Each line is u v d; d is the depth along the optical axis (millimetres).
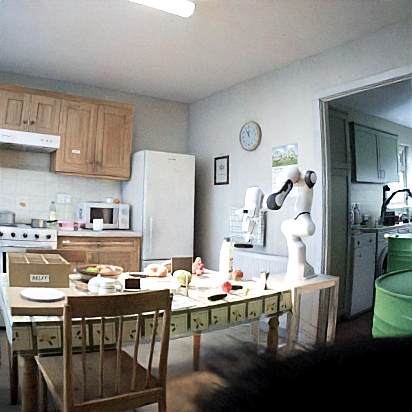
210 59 3166
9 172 3301
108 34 2690
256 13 2339
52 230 2880
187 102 4536
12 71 3420
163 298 1192
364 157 3984
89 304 1037
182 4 2157
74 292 1392
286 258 2809
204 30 2620
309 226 2150
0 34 2584
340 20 2331
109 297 1072
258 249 3239
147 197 3405
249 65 3273
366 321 2949
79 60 3197
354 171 3850
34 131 3208
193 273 2134
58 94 3367
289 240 2238
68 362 977
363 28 2405
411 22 2159
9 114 3098
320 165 2757
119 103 3702
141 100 4229
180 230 3542
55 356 1346
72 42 2813
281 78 3256
